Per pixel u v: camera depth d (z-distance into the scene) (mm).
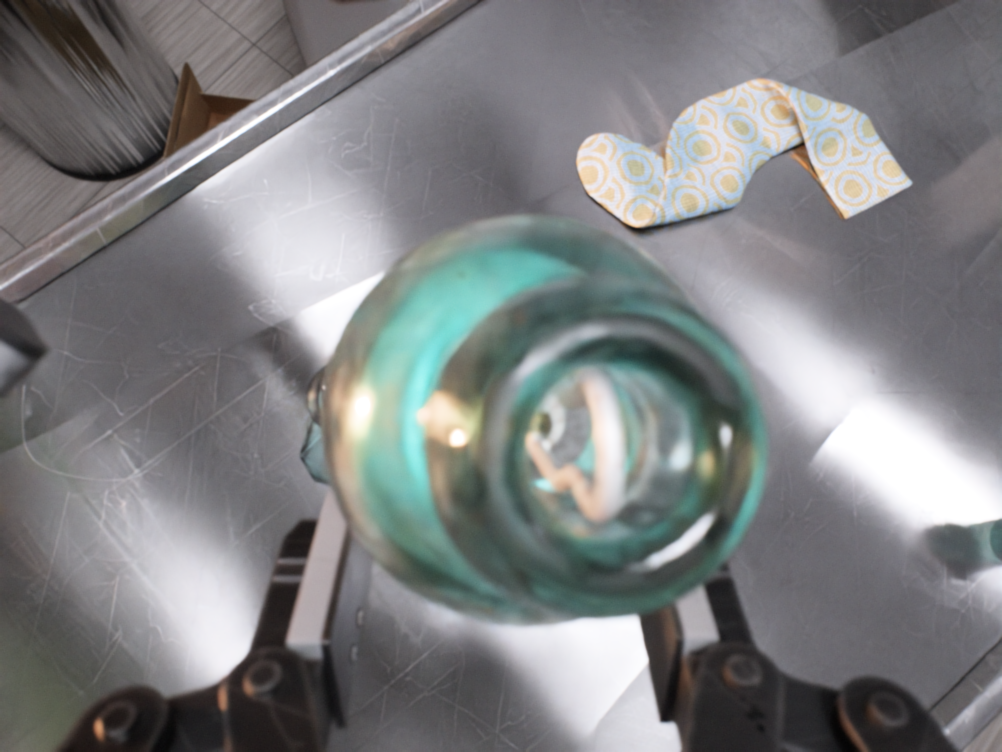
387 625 488
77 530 488
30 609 477
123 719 101
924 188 575
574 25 588
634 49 586
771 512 516
